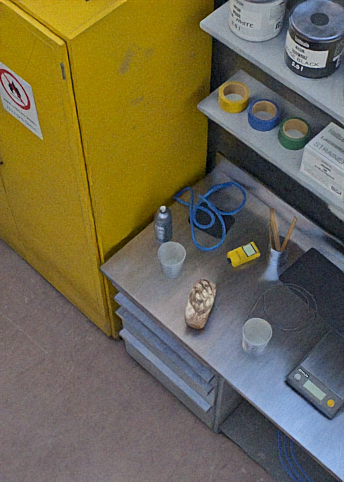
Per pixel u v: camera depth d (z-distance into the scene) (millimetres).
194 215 3108
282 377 2777
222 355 2819
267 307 2917
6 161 3160
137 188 2984
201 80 2846
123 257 3026
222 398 3163
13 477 3493
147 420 3627
